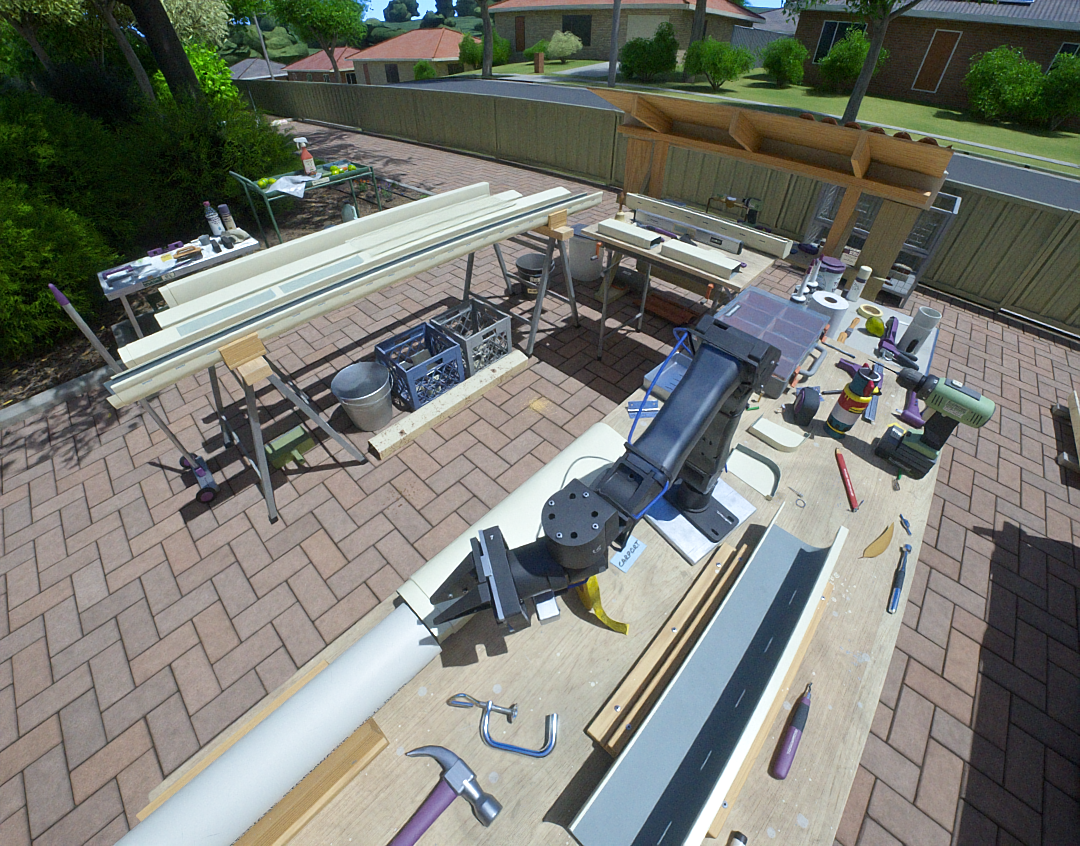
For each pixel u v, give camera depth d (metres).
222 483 1.915
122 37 9.476
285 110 10.516
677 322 2.883
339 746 0.506
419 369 2.147
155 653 1.360
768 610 0.675
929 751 1.182
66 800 1.048
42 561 1.581
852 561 0.754
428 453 2.089
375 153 6.884
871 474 0.906
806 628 0.569
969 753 1.171
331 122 9.161
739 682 0.595
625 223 2.057
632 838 0.467
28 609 1.434
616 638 0.663
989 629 1.448
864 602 0.696
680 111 2.385
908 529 0.797
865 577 0.730
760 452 0.954
